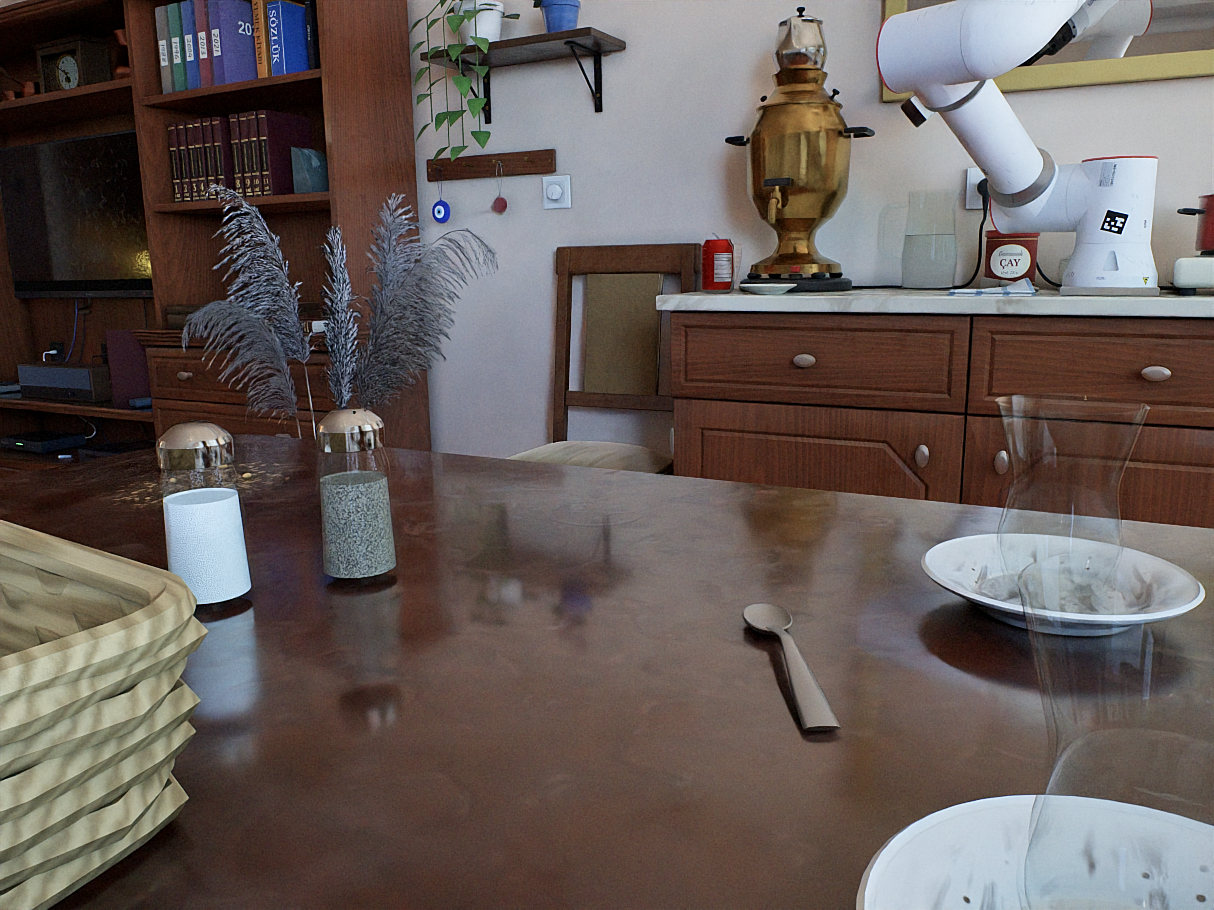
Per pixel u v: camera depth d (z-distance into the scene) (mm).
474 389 2695
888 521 563
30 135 3392
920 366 1671
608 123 2340
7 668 206
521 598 444
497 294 2595
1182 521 1520
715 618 415
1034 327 1572
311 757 302
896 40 1384
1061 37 1830
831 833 257
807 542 524
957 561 446
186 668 371
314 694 347
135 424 3416
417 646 390
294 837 259
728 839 256
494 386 2659
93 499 651
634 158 2326
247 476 706
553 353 2546
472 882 239
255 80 2429
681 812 269
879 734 311
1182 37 1736
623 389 2358
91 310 3413
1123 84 1810
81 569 284
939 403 1669
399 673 364
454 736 315
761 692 343
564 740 311
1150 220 1539
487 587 460
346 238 2404
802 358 1740
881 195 2066
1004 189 1604
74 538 555
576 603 436
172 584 258
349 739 313
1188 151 1781
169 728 250
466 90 2245
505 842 256
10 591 313
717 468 1898
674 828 261
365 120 2427
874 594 441
